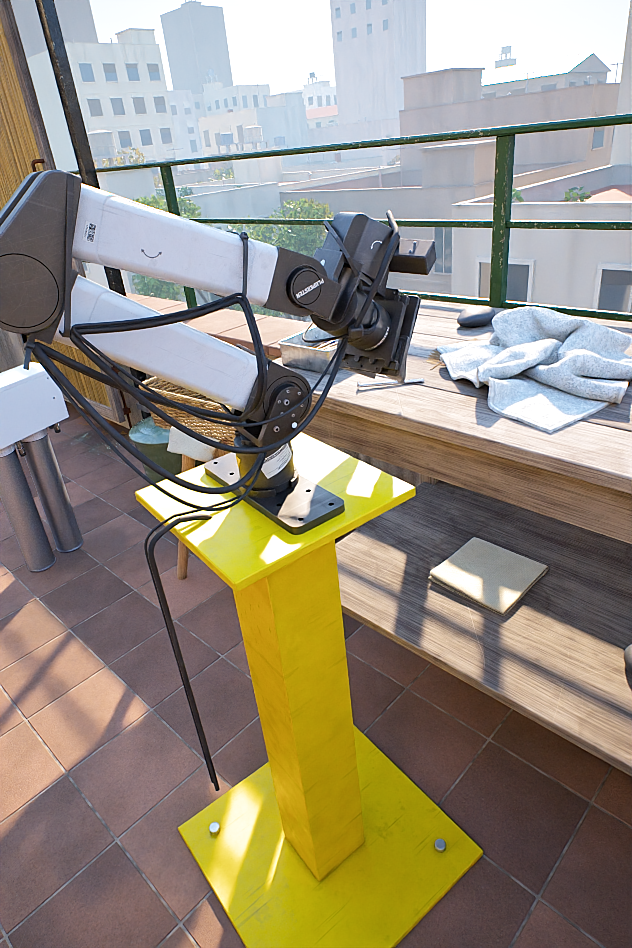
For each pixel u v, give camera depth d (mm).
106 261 490
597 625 992
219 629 1528
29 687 1417
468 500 1358
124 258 496
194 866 1025
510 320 902
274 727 853
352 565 1193
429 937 903
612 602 1035
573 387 754
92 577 1772
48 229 443
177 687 1374
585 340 833
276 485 658
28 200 430
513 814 1051
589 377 784
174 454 1933
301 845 975
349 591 1125
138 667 1440
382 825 1043
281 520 616
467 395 817
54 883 1023
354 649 1424
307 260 574
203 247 528
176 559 1810
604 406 738
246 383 591
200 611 1595
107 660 1470
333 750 867
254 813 1084
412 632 1018
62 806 1145
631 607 1020
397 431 817
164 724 1288
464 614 1044
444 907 936
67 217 444
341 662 807
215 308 533
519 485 714
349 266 616
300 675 763
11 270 441
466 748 1170
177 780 1170
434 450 785
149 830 1088
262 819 1073
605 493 641
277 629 707
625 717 838
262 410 611
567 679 903
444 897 948
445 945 892
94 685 1404
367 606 1085
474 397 811
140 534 1951
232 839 1047
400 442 822
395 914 923
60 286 461
